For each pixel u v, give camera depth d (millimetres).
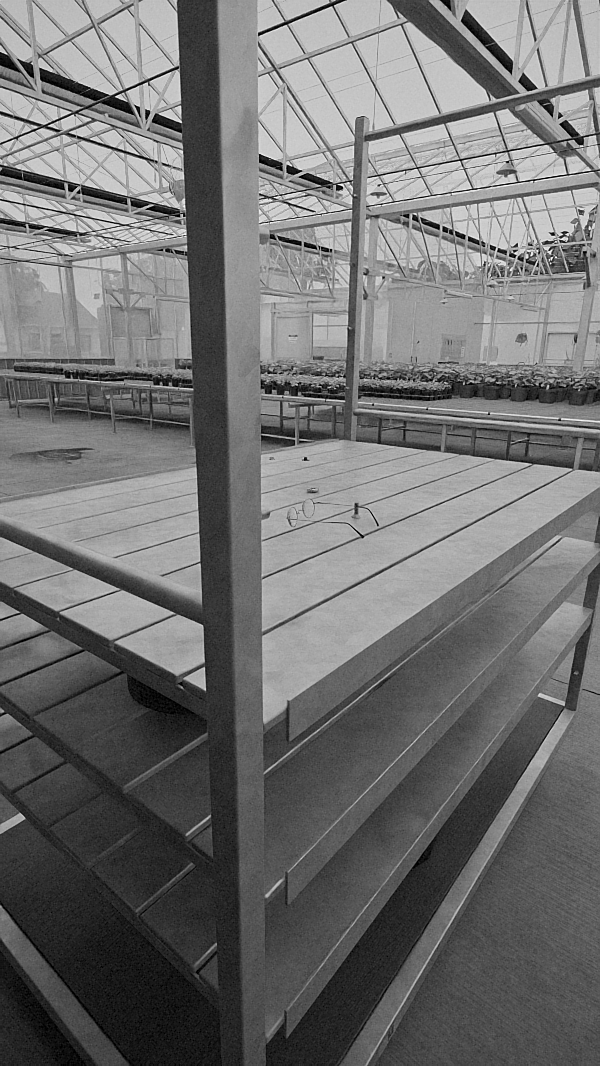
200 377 391
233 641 437
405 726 817
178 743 773
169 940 719
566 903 1383
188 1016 950
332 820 651
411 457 1766
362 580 817
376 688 924
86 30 7300
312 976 673
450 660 994
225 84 331
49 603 718
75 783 975
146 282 16185
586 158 6280
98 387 15659
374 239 9137
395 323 13610
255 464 416
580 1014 1150
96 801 938
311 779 712
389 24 6040
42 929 1087
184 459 6858
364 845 863
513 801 1427
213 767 492
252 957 554
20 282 13582
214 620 444
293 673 572
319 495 1282
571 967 1238
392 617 696
